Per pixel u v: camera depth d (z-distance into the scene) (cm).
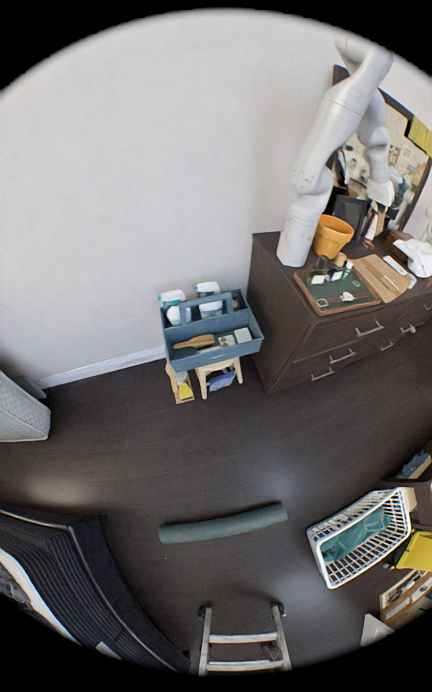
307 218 44.4
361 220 60.1
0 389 62.0
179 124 31.6
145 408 116.3
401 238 64.3
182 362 73.2
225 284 94.5
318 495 87.3
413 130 21.7
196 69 15.9
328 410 114.2
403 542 50.2
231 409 116.7
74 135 22.6
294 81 19.9
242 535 77.2
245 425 111.6
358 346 87.3
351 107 13.7
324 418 111.7
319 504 84.2
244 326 89.5
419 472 71.5
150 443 105.3
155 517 81.8
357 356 109.2
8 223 31.6
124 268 69.2
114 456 99.5
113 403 117.0
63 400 115.6
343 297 51.6
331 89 12.1
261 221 68.7
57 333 82.7
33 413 84.1
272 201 61.6
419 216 73.1
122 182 42.0
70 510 75.1
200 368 81.5
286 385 105.3
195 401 119.2
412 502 61.5
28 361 89.5
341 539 61.2
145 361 131.3
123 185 42.9
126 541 70.5
